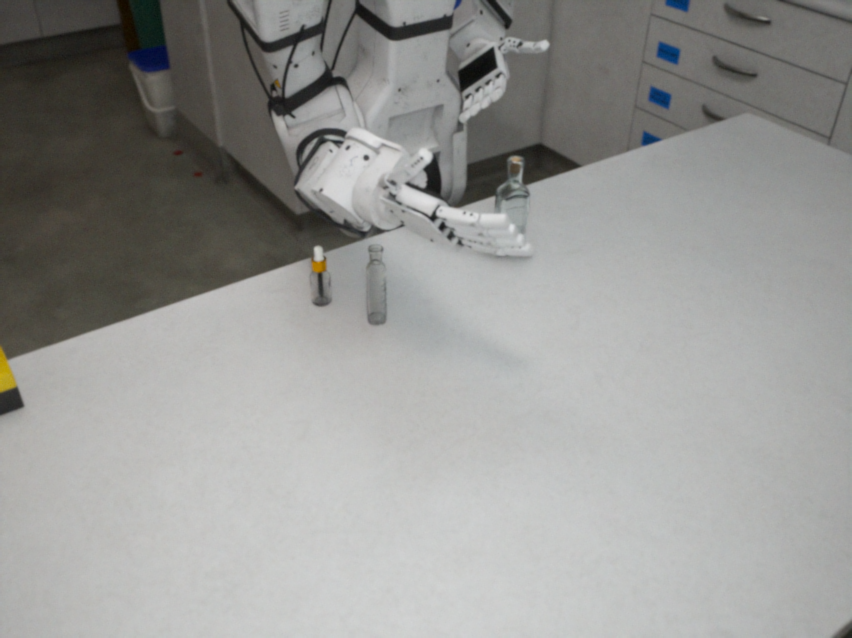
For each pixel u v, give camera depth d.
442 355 1.062
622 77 2.613
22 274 2.533
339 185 0.989
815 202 1.414
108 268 2.567
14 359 1.040
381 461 0.912
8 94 3.697
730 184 1.461
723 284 1.205
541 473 0.902
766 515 0.858
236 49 2.570
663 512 0.860
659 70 2.481
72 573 0.786
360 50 1.321
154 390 0.999
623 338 1.097
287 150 1.271
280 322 1.112
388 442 0.936
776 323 1.130
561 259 1.251
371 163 0.994
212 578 0.786
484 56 1.337
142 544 0.815
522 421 0.967
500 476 0.897
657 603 0.771
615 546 0.824
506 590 0.781
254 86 2.545
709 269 1.236
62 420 0.954
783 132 1.649
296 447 0.927
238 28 2.503
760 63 2.189
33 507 0.849
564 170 3.088
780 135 1.637
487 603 0.769
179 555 0.806
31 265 2.574
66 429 0.942
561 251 1.269
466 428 0.956
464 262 1.239
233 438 0.936
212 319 1.115
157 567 0.794
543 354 1.067
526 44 1.288
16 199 2.914
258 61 2.458
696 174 1.489
